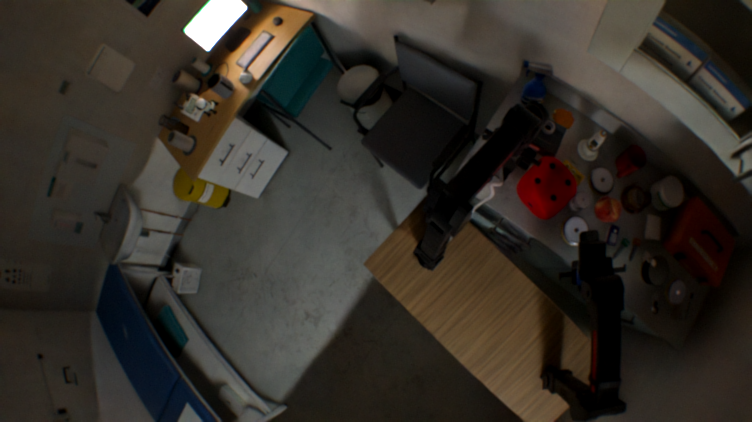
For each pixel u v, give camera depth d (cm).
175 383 145.2
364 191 206.0
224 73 163.9
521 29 80.0
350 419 181.8
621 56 36.4
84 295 167.4
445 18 99.4
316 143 222.1
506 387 83.3
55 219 118.5
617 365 41.0
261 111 242.8
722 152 30.7
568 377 63.9
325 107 225.8
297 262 210.1
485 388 165.0
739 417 28.1
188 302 232.6
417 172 149.0
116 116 139.0
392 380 180.2
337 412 184.9
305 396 192.4
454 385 170.2
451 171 193.3
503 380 84.0
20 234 98.6
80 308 166.2
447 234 63.4
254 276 217.7
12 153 78.2
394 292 97.8
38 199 106.8
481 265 92.3
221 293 223.8
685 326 69.6
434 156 148.1
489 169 55.1
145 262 219.5
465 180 55.2
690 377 61.7
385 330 187.1
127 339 160.6
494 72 112.8
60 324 137.3
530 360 83.0
